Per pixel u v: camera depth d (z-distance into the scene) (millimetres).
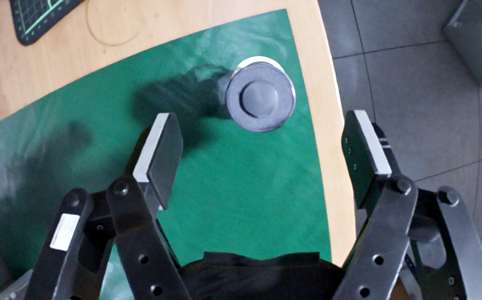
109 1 172
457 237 58
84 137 202
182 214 208
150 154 94
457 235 58
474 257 52
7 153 224
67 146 207
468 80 890
